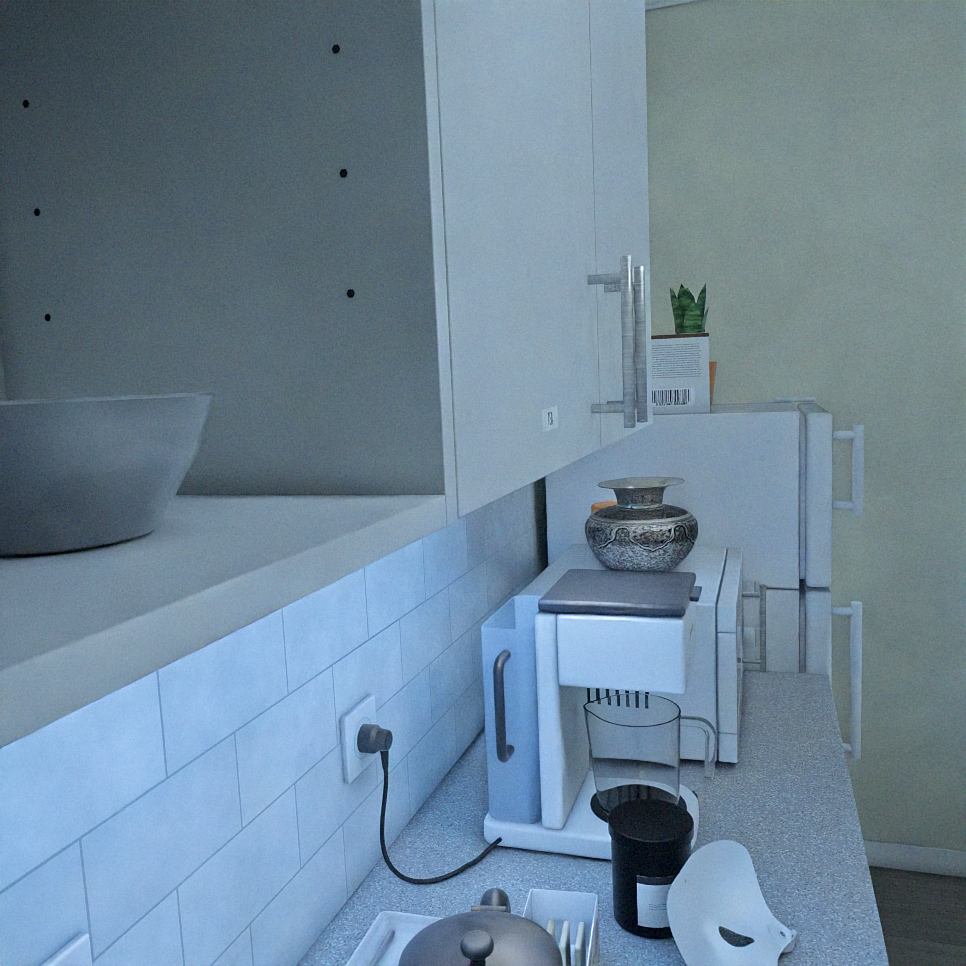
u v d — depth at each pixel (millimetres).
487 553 1600
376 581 1143
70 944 632
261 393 501
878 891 2533
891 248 2435
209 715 799
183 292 508
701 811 1242
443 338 471
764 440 1774
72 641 219
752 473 1789
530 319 646
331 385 486
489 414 549
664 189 2600
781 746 1443
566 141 766
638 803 1029
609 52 982
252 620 295
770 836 1167
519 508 1810
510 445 594
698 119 2546
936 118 2361
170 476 361
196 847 780
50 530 332
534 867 1118
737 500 1805
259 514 428
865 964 911
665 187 2599
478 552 1550
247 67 477
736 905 969
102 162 513
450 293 482
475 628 1533
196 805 780
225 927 822
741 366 2598
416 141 453
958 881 2565
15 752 592
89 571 306
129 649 238
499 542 1673
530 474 645
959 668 2520
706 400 1847
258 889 875
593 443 882
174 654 256
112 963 679
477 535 1545
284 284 487
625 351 851
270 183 482
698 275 2602
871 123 2410
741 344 2590
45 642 219
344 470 491
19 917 595
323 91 465
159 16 490
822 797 1267
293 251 483
